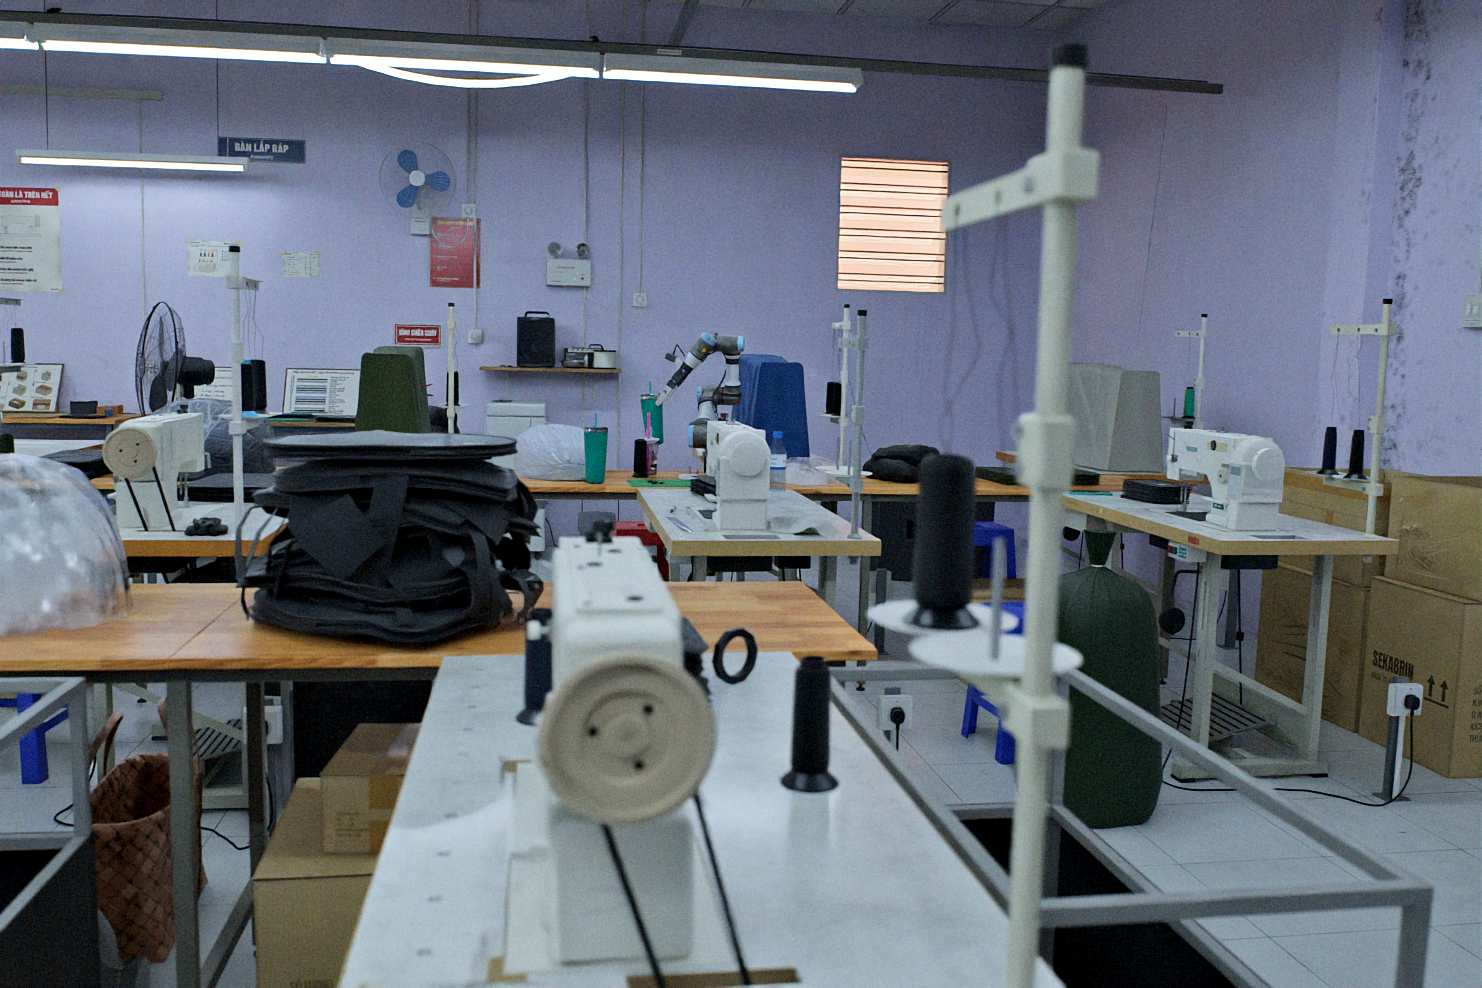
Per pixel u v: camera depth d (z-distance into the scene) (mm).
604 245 7706
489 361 7677
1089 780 3309
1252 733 4235
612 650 958
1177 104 6489
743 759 1495
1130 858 3144
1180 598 6437
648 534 5589
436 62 5522
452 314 4936
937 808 1403
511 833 1038
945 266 8064
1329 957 2630
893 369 8077
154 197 7273
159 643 1987
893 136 7908
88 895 1853
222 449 4275
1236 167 5931
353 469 2039
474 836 1239
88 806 1863
